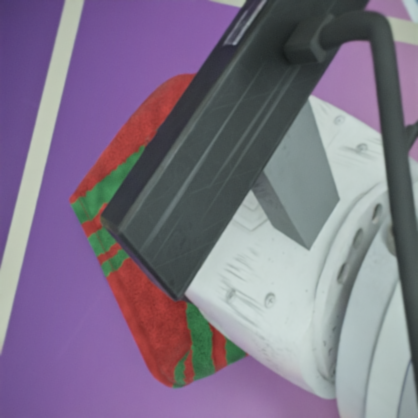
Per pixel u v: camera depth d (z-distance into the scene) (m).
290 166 0.210
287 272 0.236
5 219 0.479
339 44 0.173
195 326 0.417
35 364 0.451
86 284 0.462
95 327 0.454
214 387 0.439
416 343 0.149
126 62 0.504
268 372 0.439
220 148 0.188
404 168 0.147
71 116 0.496
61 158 0.488
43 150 0.490
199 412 0.435
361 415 0.199
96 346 0.451
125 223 0.177
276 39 0.193
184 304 0.426
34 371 0.449
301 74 0.199
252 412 0.433
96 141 0.489
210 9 0.511
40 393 0.445
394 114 0.149
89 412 0.440
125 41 0.509
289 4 0.194
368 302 0.192
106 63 0.505
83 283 0.463
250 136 0.193
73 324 0.456
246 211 0.264
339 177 0.245
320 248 0.232
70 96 0.500
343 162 0.248
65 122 0.495
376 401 0.186
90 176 0.461
